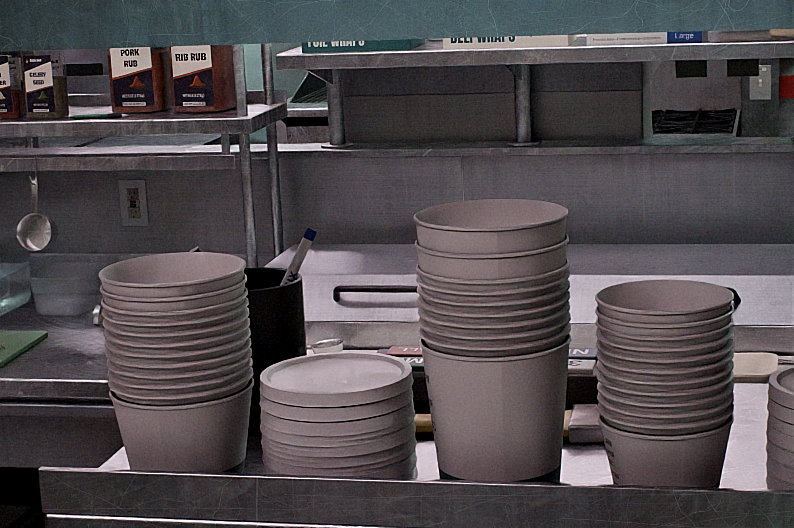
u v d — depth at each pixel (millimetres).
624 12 934
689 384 1030
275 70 7549
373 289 3500
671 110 6918
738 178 3803
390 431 1088
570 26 942
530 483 1016
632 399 1041
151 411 1102
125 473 1072
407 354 1316
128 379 1108
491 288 1034
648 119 4100
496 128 4033
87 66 7172
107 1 999
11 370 3528
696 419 1036
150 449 1114
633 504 1002
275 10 977
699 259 3565
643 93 3956
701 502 992
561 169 3888
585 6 938
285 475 1051
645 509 1001
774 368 3096
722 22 923
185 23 991
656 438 1035
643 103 3957
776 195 3793
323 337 3551
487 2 949
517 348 1041
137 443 1118
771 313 3349
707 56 3513
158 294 1083
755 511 986
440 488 1027
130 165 3800
